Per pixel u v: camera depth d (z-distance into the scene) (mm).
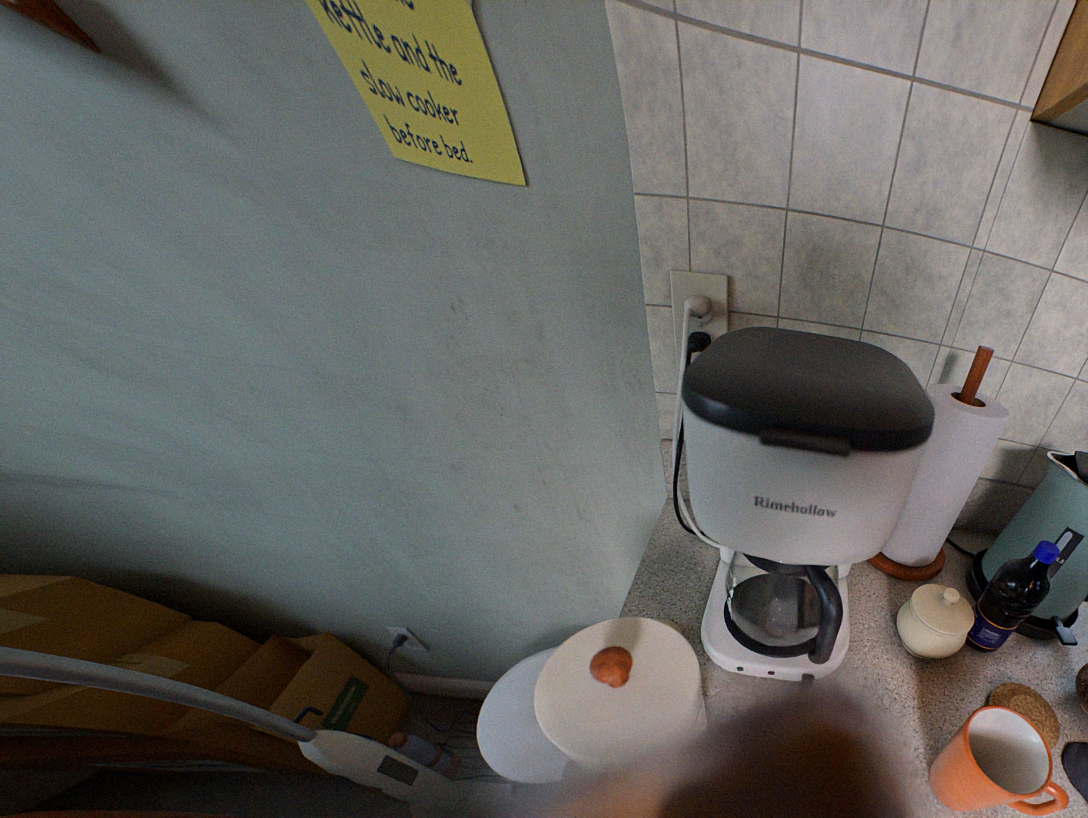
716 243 364
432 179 314
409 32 262
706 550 541
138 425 501
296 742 805
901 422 205
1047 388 475
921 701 419
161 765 869
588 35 258
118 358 438
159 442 520
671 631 290
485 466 577
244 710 499
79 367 450
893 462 217
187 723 725
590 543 714
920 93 273
